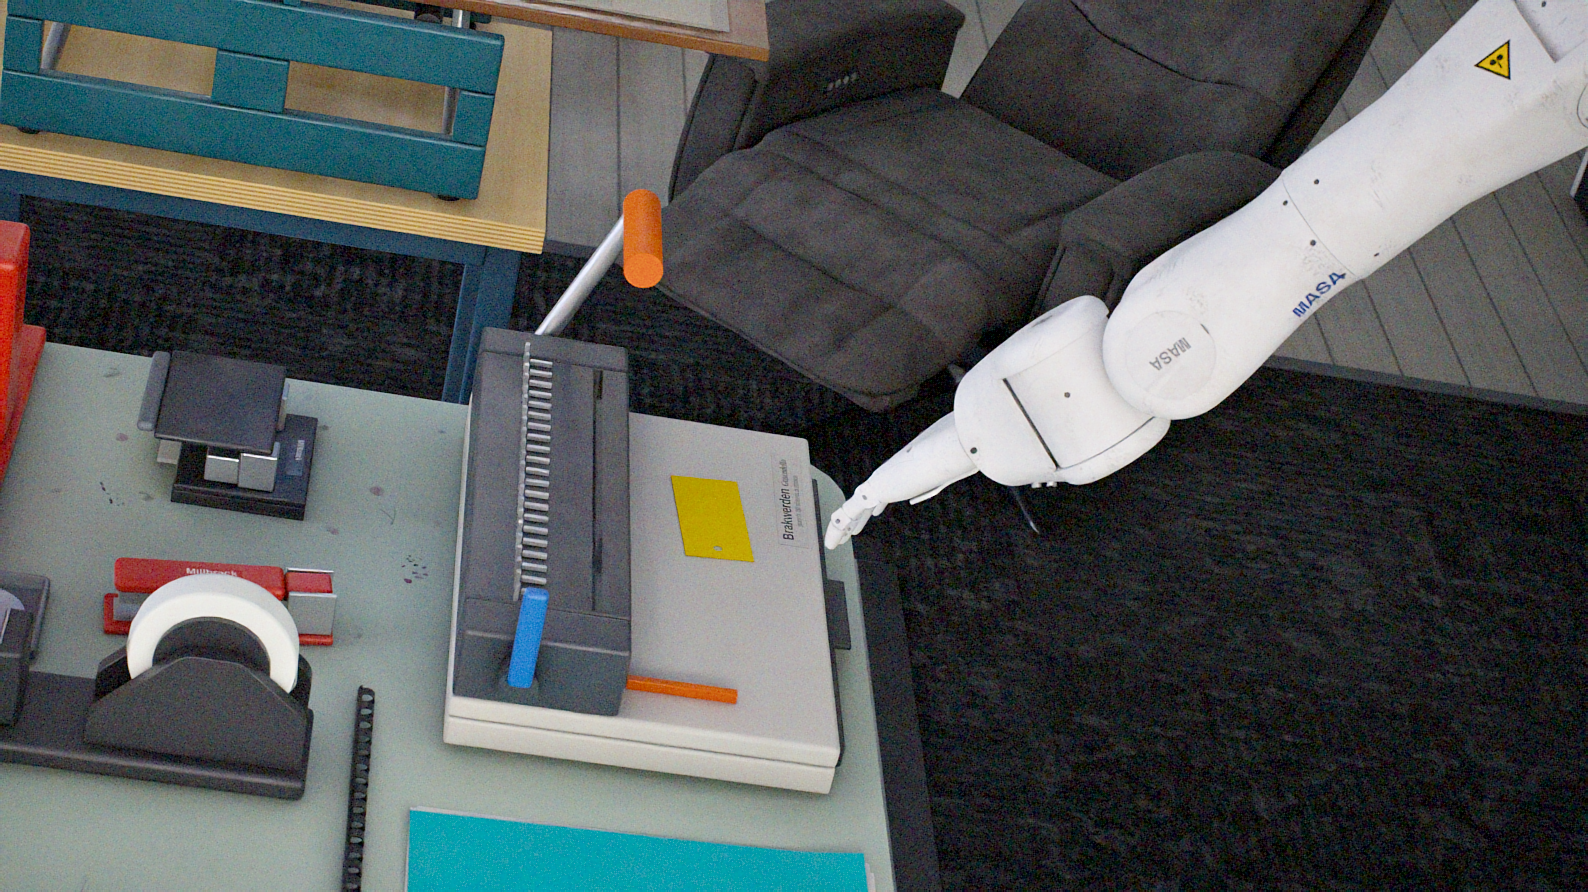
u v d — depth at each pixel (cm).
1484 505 390.2
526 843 190.7
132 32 243.7
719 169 343.3
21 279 207.2
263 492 214.5
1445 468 396.2
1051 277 333.2
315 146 249.9
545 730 196.6
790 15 357.9
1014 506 366.4
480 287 258.3
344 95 266.5
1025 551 358.5
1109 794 322.0
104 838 183.4
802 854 195.4
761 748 198.0
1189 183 342.0
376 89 268.7
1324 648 354.3
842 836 198.2
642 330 383.2
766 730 198.6
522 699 192.7
